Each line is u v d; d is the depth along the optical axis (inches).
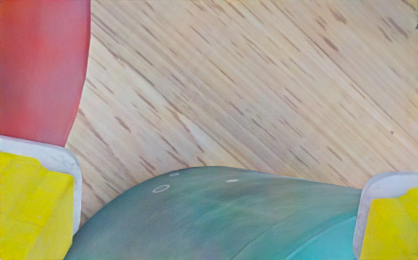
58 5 8.27
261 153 13.42
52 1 8.23
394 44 14.12
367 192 6.97
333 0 13.65
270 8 13.27
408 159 14.41
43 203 6.55
